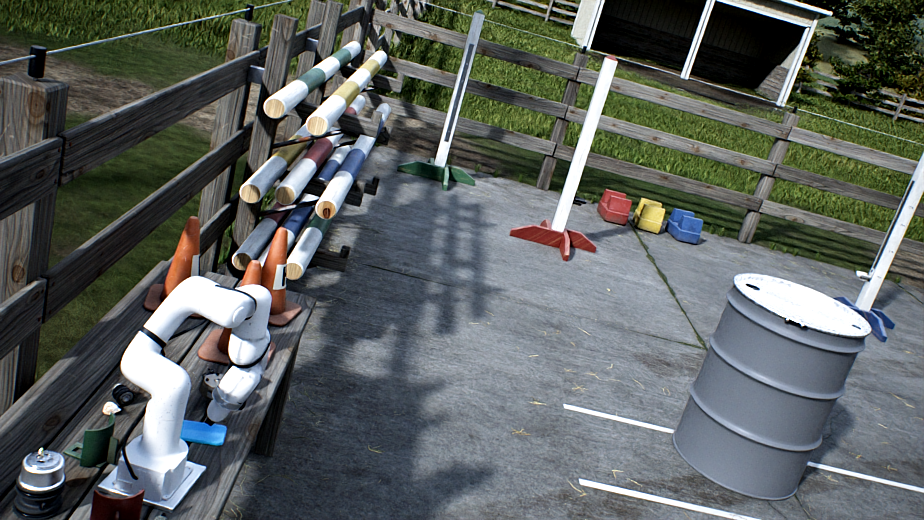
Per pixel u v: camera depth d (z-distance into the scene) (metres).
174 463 1.853
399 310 4.706
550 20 35.758
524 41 23.873
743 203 8.452
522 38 24.493
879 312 7.040
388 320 4.544
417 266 5.427
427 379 4.043
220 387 2.047
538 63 7.955
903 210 6.667
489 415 3.882
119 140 2.396
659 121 15.838
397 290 4.966
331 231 5.599
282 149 3.949
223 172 4.047
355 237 5.617
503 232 6.650
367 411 3.626
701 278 6.963
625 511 3.450
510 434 3.774
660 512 3.514
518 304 5.287
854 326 3.796
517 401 4.083
